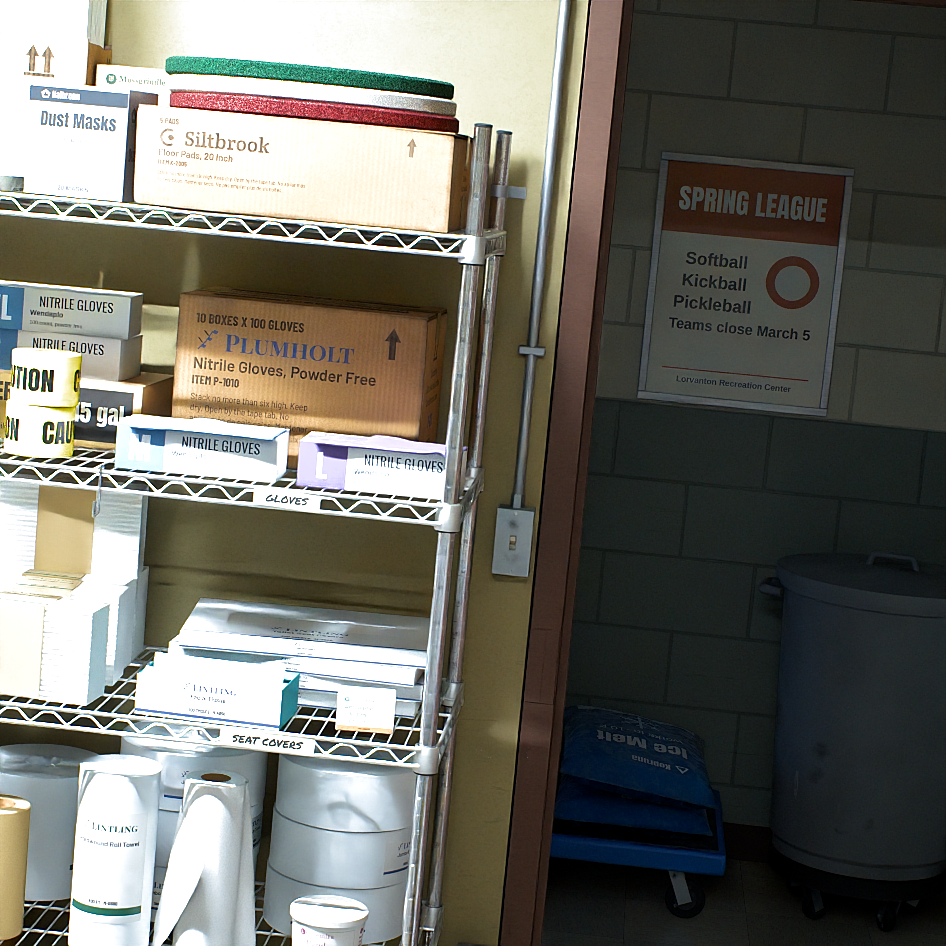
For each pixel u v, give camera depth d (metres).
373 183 3.088
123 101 3.142
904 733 5.368
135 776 3.265
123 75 3.423
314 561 3.665
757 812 6.005
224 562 3.678
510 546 3.589
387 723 3.246
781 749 5.570
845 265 5.797
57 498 3.484
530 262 3.572
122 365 3.427
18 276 3.646
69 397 3.235
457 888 3.716
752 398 5.855
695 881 5.495
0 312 3.415
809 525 5.893
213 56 3.572
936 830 5.465
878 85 5.731
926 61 5.713
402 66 3.549
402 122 3.141
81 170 3.165
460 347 3.115
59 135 3.165
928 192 5.755
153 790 3.293
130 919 3.298
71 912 3.324
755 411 5.866
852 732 5.388
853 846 5.429
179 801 3.433
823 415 5.838
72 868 3.535
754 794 5.999
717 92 5.768
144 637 3.706
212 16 3.564
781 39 5.737
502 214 3.507
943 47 5.705
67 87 3.154
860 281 5.799
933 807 5.440
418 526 3.643
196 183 3.107
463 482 3.270
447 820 3.644
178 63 3.195
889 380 5.826
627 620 5.967
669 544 5.931
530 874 3.702
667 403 5.883
